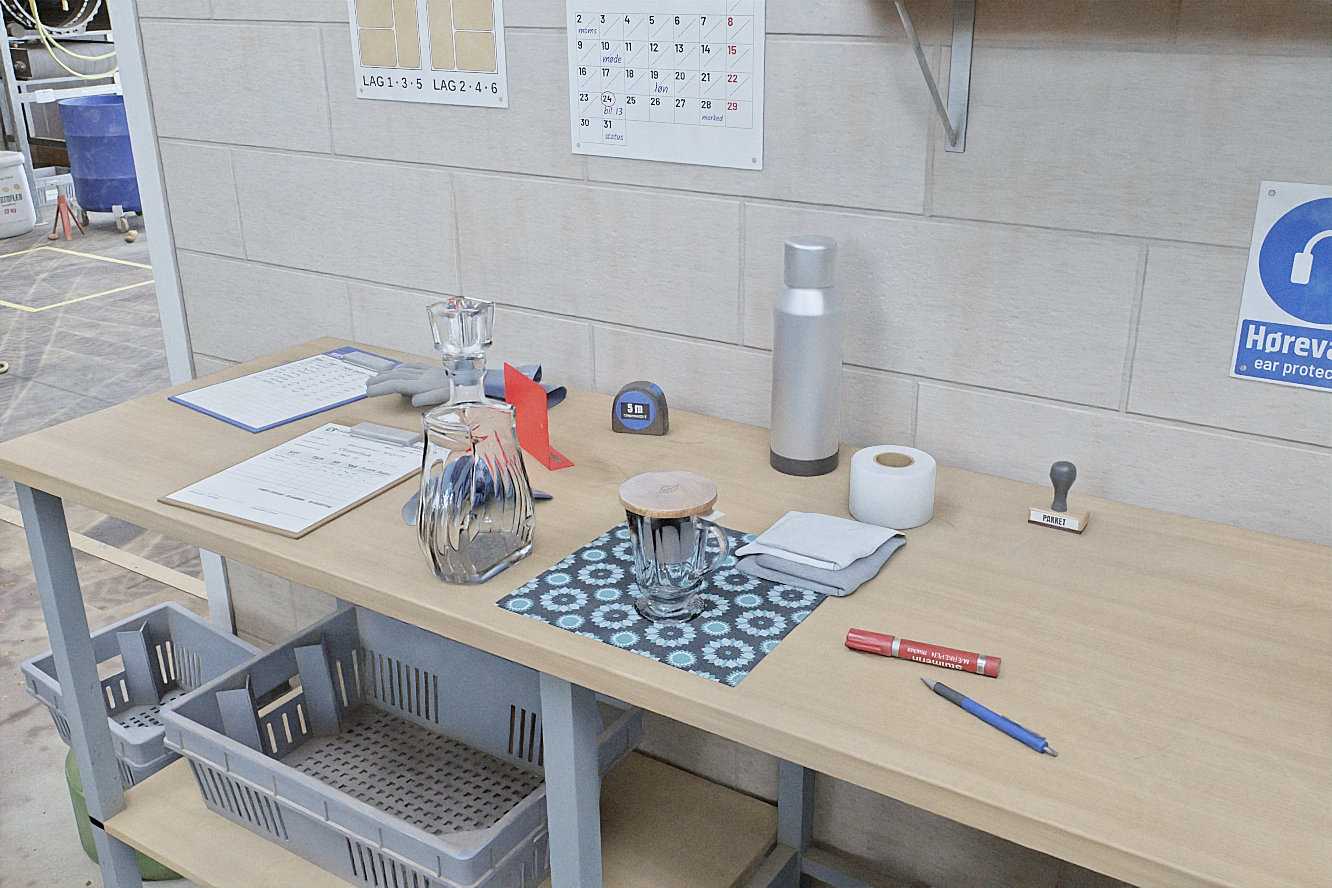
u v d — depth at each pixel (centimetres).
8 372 484.8
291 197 206.5
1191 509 140.7
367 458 157.5
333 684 204.9
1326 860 87.0
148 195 225.5
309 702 202.4
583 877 128.6
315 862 175.8
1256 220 127.3
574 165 172.6
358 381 186.0
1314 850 88.0
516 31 170.8
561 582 126.7
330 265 206.5
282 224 209.8
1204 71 125.8
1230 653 112.5
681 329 171.5
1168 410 138.6
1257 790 94.3
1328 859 87.1
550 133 173.1
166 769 197.5
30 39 784.6
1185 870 86.6
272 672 196.1
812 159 152.6
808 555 126.3
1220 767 97.0
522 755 199.7
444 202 188.1
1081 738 100.8
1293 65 121.4
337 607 223.7
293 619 245.1
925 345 152.2
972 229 144.3
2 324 548.7
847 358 158.7
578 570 129.0
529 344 187.8
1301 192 124.2
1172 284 134.1
